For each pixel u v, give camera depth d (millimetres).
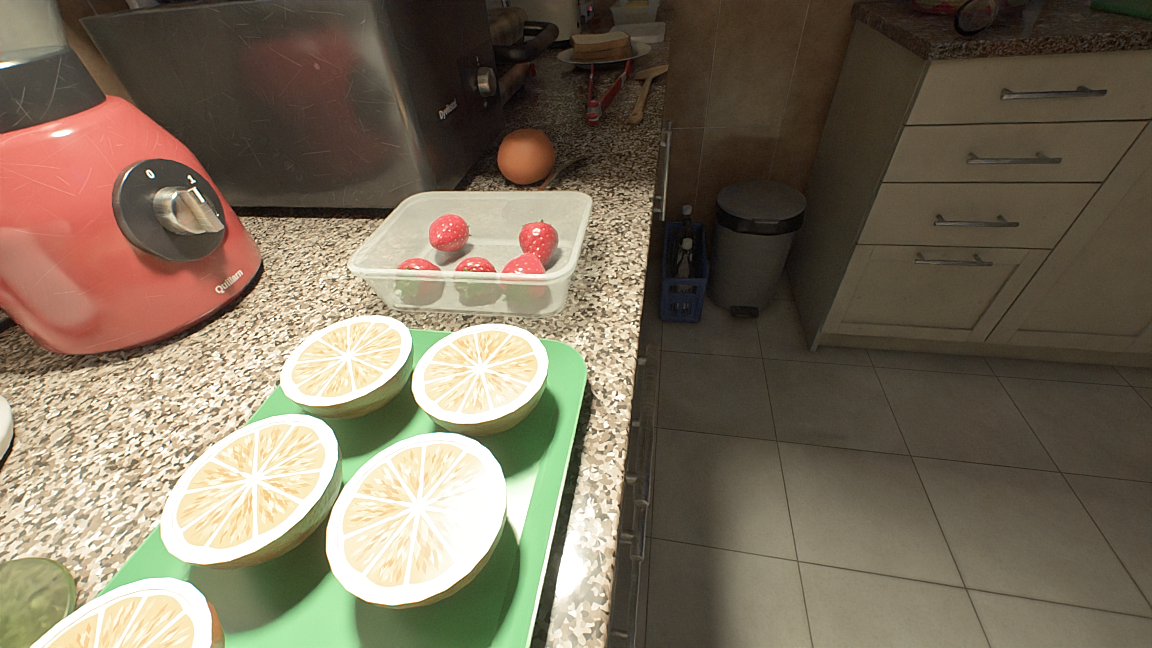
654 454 1264
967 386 1339
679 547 1072
